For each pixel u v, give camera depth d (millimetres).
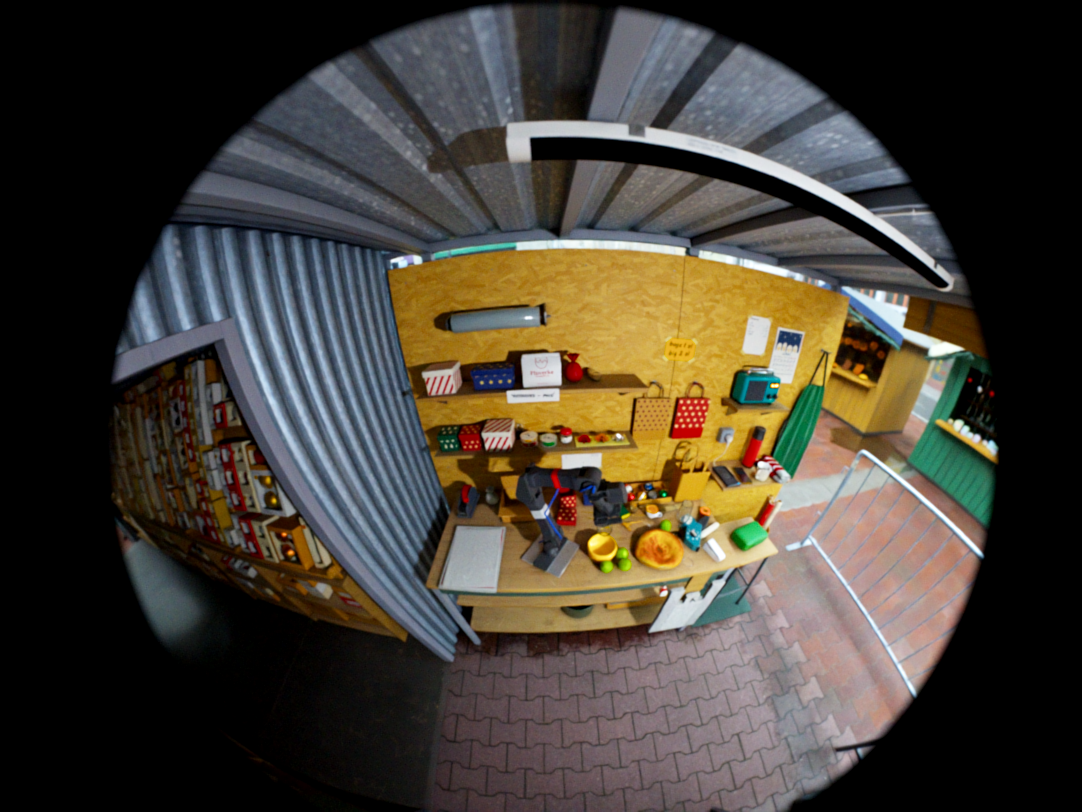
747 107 156
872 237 257
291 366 522
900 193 145
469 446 1202
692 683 1145
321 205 346
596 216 774
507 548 1159
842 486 1457
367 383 896
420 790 648
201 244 207
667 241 920
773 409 1113
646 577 996
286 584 1146
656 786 684
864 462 2737
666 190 519
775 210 449
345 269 684
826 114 107
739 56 84
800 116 137
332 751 698
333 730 807
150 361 168
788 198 264
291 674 1013
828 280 924
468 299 986
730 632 1374
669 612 1133
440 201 526
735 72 107
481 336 1070
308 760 598
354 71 98
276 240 388
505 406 1247
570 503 1354
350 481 780
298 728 736
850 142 126
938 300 414
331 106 128
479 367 1042
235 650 980
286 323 494
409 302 971
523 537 1214
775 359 1118
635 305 1014
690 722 950
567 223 725
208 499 897
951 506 1562
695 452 1418
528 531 1245
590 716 1064
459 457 1188
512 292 980
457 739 931
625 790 691
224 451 850
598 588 992
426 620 1150
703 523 1169
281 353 484
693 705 1030
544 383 1049
